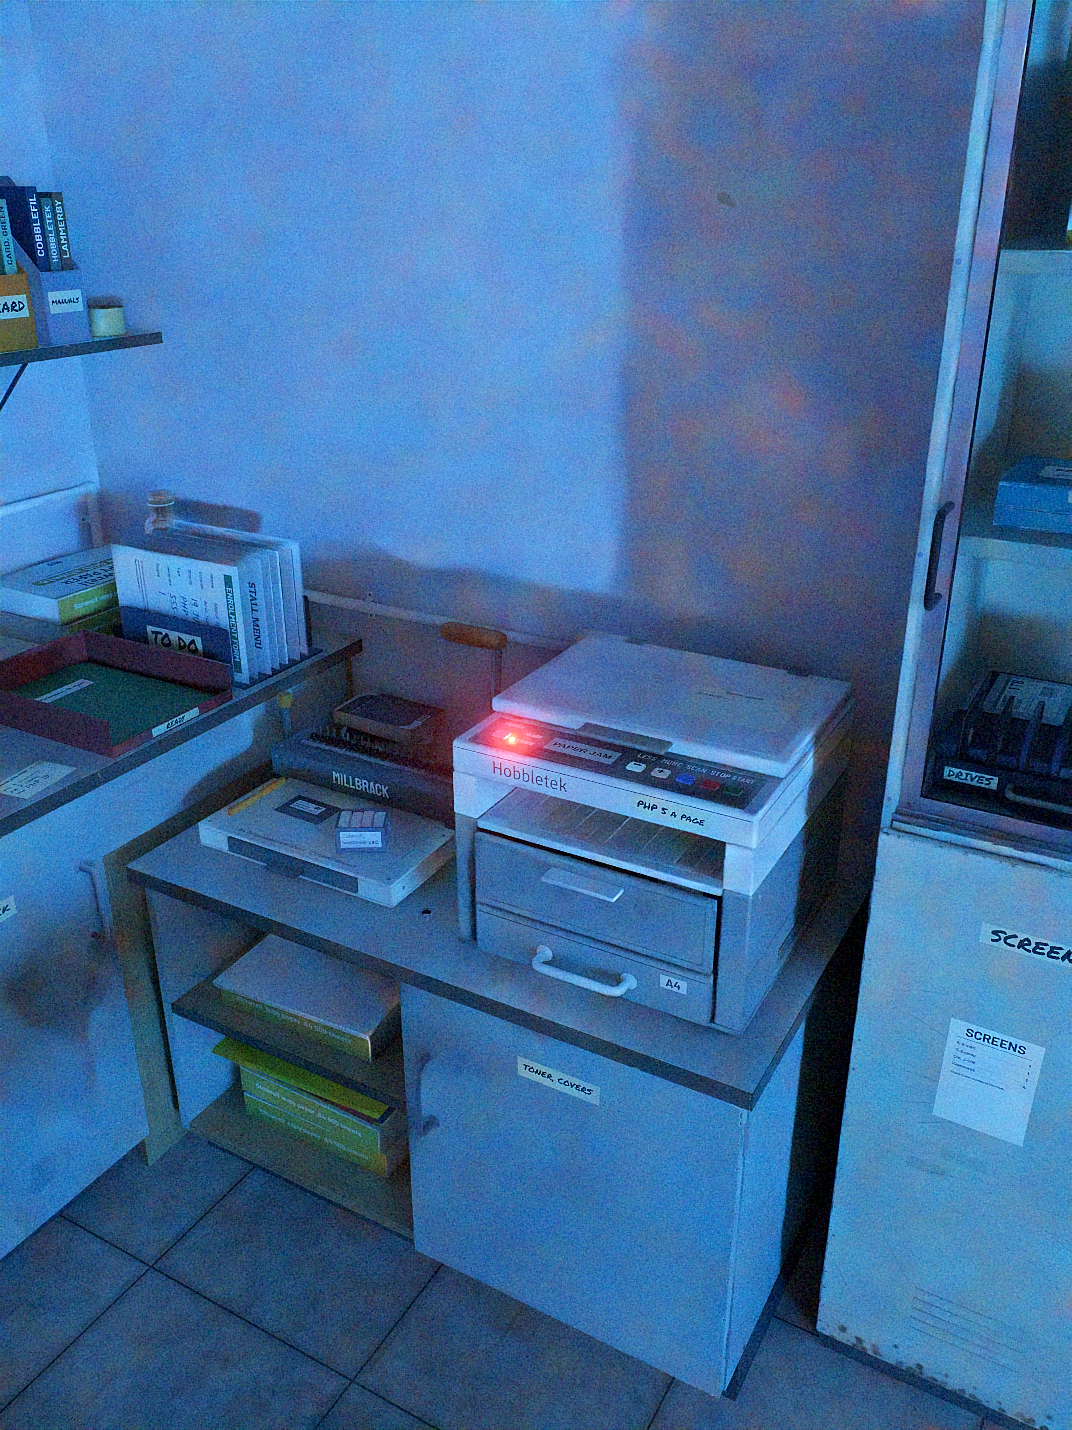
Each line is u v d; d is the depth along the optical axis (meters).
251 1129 2.039
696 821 1.375
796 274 1.652
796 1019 1.495
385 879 1.712
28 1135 1.808
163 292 2.230
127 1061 1.964
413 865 1.747
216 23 1.971
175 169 2.117
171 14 2.008
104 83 2.128
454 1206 1.737
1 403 2.182
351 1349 1.765
